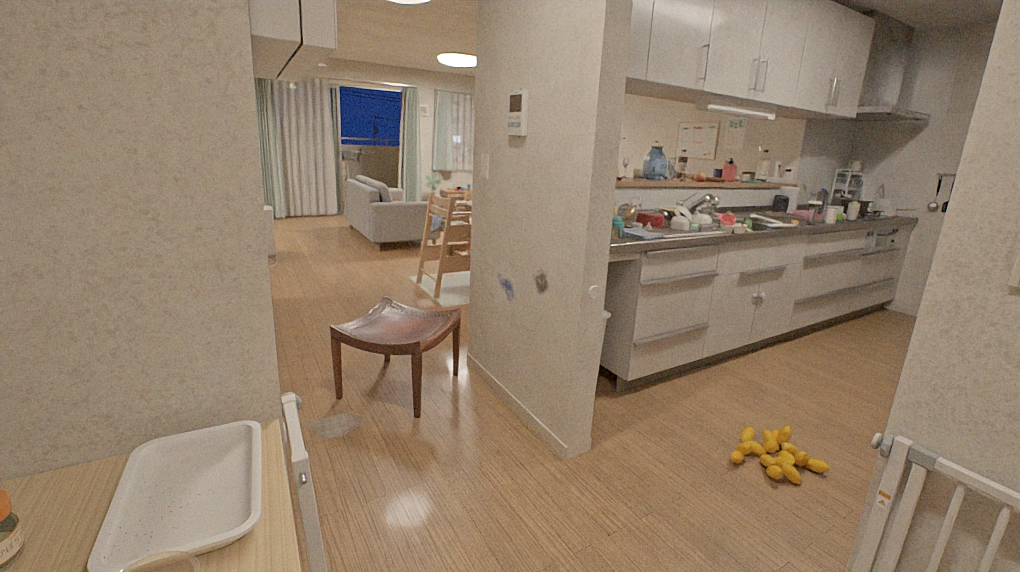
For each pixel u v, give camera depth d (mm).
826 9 2982
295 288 3834
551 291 1911
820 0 2925
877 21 3399
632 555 1472
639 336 2354
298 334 2960
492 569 1396
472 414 2202
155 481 504
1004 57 731
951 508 812
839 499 1765
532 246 2008
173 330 549
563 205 1790
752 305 2864
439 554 1437
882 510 895
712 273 2526
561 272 1839
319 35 617
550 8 1754
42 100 446
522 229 2068
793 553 1509
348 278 4186
